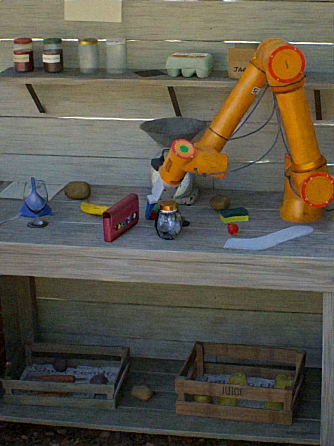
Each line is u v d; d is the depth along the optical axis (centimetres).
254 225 351.2
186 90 380.3
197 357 383.6
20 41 371.1
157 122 378.3
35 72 376.7
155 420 357.3
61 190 388.2
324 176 336.5
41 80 367.9
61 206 371.1
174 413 361.8
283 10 367.6
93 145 391.3
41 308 413.2
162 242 337.0
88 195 376.1
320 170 336.4
